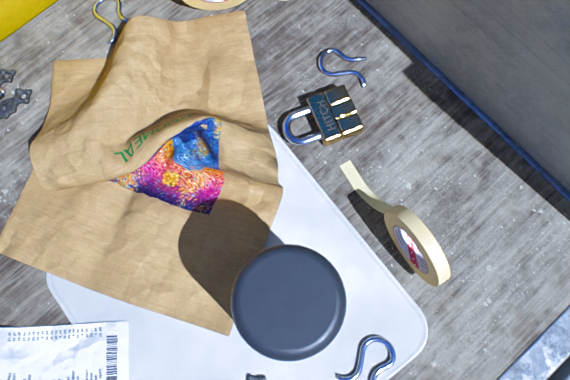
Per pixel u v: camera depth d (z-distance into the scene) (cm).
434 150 56.3
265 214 53.7
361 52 59.1
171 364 51.0
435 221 54.4
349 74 58.1
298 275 40.4
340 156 56.2
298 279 40.3
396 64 58.7
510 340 51.6
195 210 53.8
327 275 40.4
